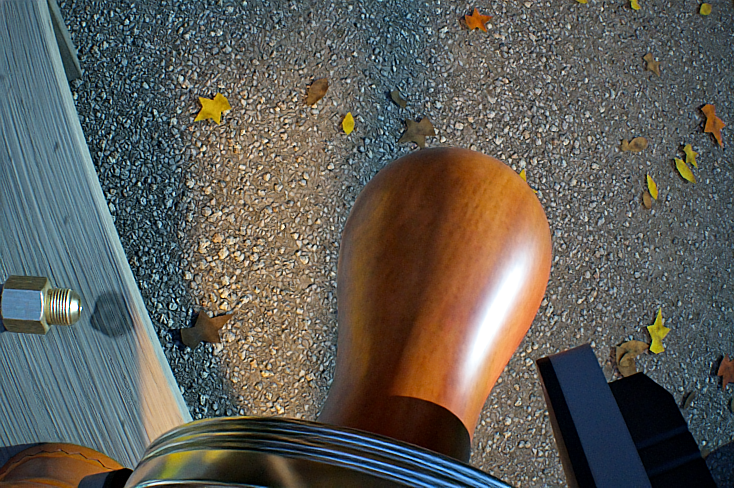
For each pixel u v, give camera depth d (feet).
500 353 0.323
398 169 0.374
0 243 1.041
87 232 1.082
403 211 0.345
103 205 1.115
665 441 0.211
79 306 1.043
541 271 0.358
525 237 0.349
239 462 0.186
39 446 1.012
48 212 1.067
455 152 0.375
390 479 0.178
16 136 1.062
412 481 0.183
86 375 1.060
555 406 0.226
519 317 0.337
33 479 0.833
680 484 0.191
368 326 0.311
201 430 0.211
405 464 0.183
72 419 1.046
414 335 0.299
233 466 0.185
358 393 0.280
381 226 0.347
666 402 0.223
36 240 1.058
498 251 0.333
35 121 1.073
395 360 0.290
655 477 0.198
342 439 0.192
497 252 0.333
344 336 0.325
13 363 1.029
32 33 1.081
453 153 0.373
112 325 1.079
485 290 0.321
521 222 0.351
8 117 1.060
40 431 1.029
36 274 1.053
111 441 1.059
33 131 1.070
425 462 0.188
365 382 0.284
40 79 1.080
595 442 0.206
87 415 1.053
